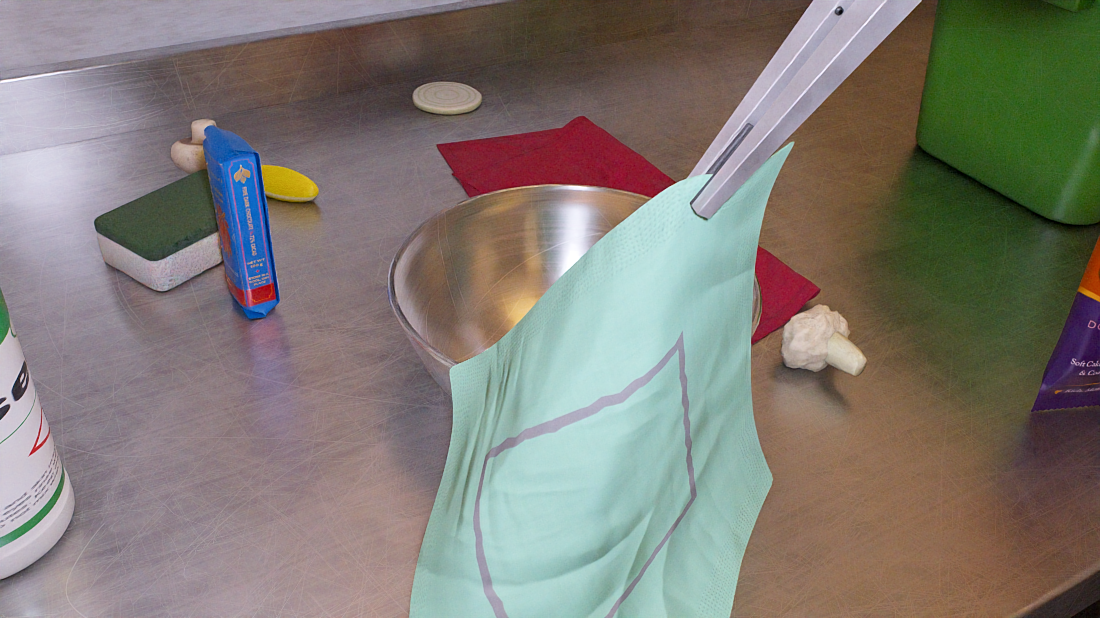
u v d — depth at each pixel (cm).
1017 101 73.8
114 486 49.8
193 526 47.9
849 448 54.3
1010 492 52.1
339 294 63.8
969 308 65.6
